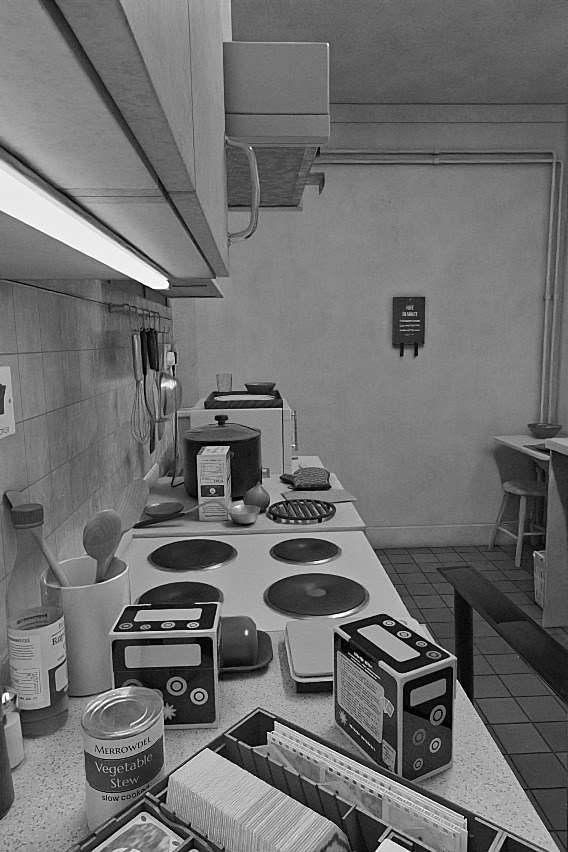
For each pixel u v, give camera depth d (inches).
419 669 23.93
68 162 11.79
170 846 18.51
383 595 43.05
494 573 135.88
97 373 51.37
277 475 80.19
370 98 132.64
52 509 39.45
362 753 26.32
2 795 23.06
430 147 140.33
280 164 39.57
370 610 40.71
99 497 51.11
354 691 26.40
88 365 48.67
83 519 46.33
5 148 10.92
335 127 138.48
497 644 104.64
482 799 23.68
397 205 141.74
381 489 151.32
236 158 38.14
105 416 53.73
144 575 47.40
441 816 19.39
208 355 144.10
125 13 6.77
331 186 140.26
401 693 23.50
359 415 148.31
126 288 65.73
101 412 52.38
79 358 46.24
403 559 145.08
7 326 32.99
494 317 146.82
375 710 25.06
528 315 147.24
